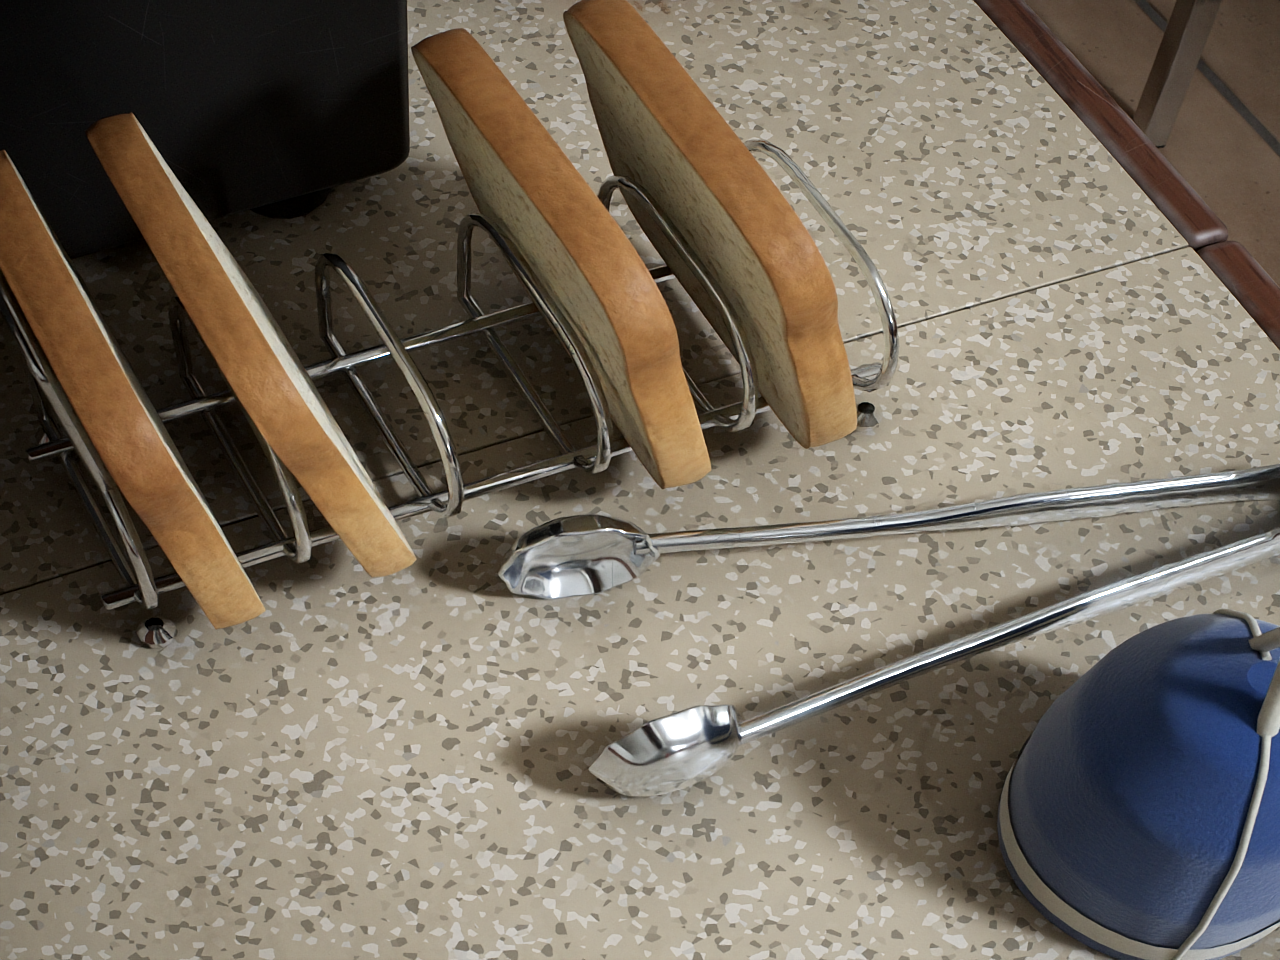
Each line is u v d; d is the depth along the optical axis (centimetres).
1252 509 58.9
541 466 56.8
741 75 65.0
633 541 55.6
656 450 52.9
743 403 55.4
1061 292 61.9
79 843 52.7
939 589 57.2
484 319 58.8
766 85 64.8
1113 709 48.4
